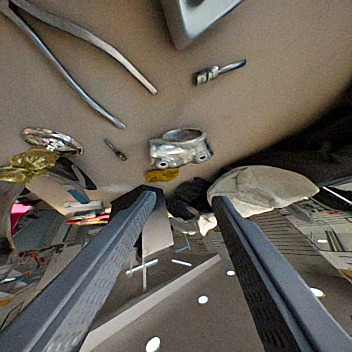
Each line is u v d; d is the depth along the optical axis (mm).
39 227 1840
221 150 236
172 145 138
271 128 201
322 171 204
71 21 67
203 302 1853
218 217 77
